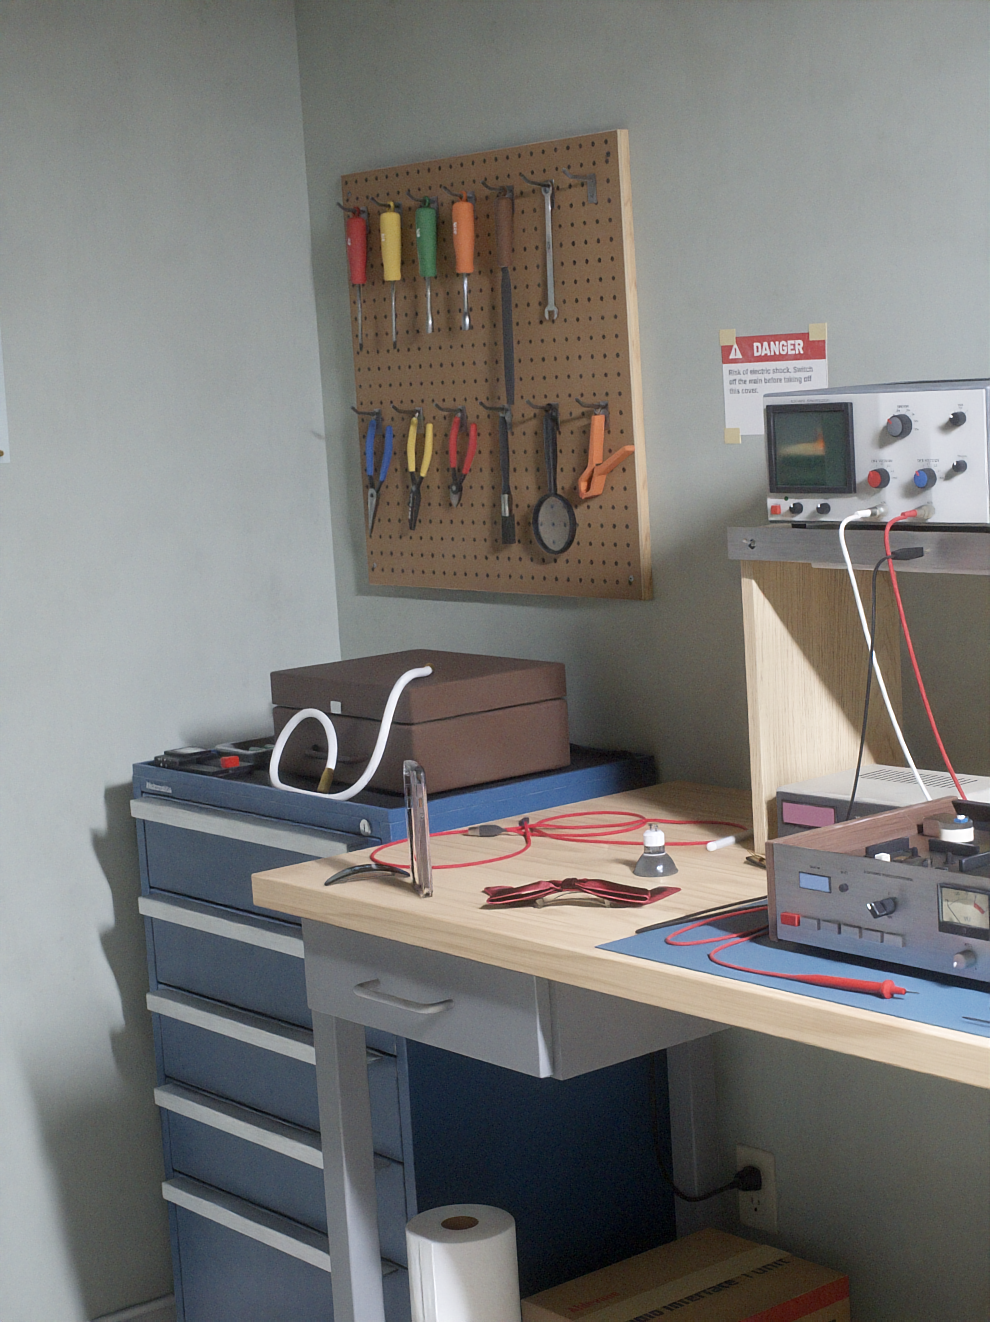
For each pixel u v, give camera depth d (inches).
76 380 137.51
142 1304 143.68
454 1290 108.38
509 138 131.53
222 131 142.64
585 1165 126.53
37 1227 139.25
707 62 119.20
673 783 125.81
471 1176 121.63
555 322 129.22
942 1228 117.09
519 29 129.73
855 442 99.51
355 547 147.64
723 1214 129.34
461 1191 121.28
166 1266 145.00
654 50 121.96
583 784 124.81
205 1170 135.21
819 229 114.89
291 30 145.27
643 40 122.48
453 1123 120.68
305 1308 128.85
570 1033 96.35
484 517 136.08
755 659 106.12
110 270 138.46
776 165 116.51
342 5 141.59
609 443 127.12
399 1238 121.04
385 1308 122.85
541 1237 124.88
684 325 122.85
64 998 139.46
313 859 122.64
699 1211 125.67
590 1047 97.08
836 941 87.77
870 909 85.00
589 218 126.06
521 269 130.82
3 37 133.34
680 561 125.35
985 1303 115.55
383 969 103.53
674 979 88.40
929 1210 117.60
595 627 131.24
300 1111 126.69
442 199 135.31
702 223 120.91
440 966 100.28
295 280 146.55
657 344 124.58
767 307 118.19
